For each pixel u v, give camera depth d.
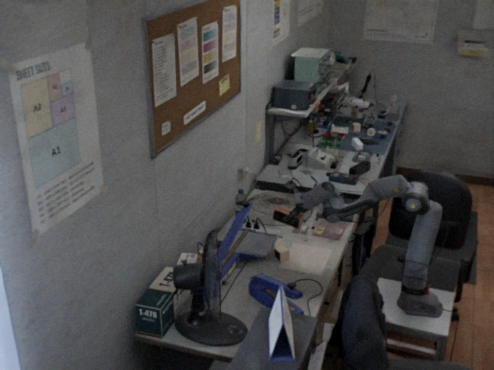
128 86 2.410
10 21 1.738
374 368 2.412
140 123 2.549
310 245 3.418
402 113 5.447
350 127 5.093
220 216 3.673
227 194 3.734
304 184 4.051
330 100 5.223
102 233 2.392
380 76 5.778
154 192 2.772
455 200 3.753
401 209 3.927
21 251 1.939
